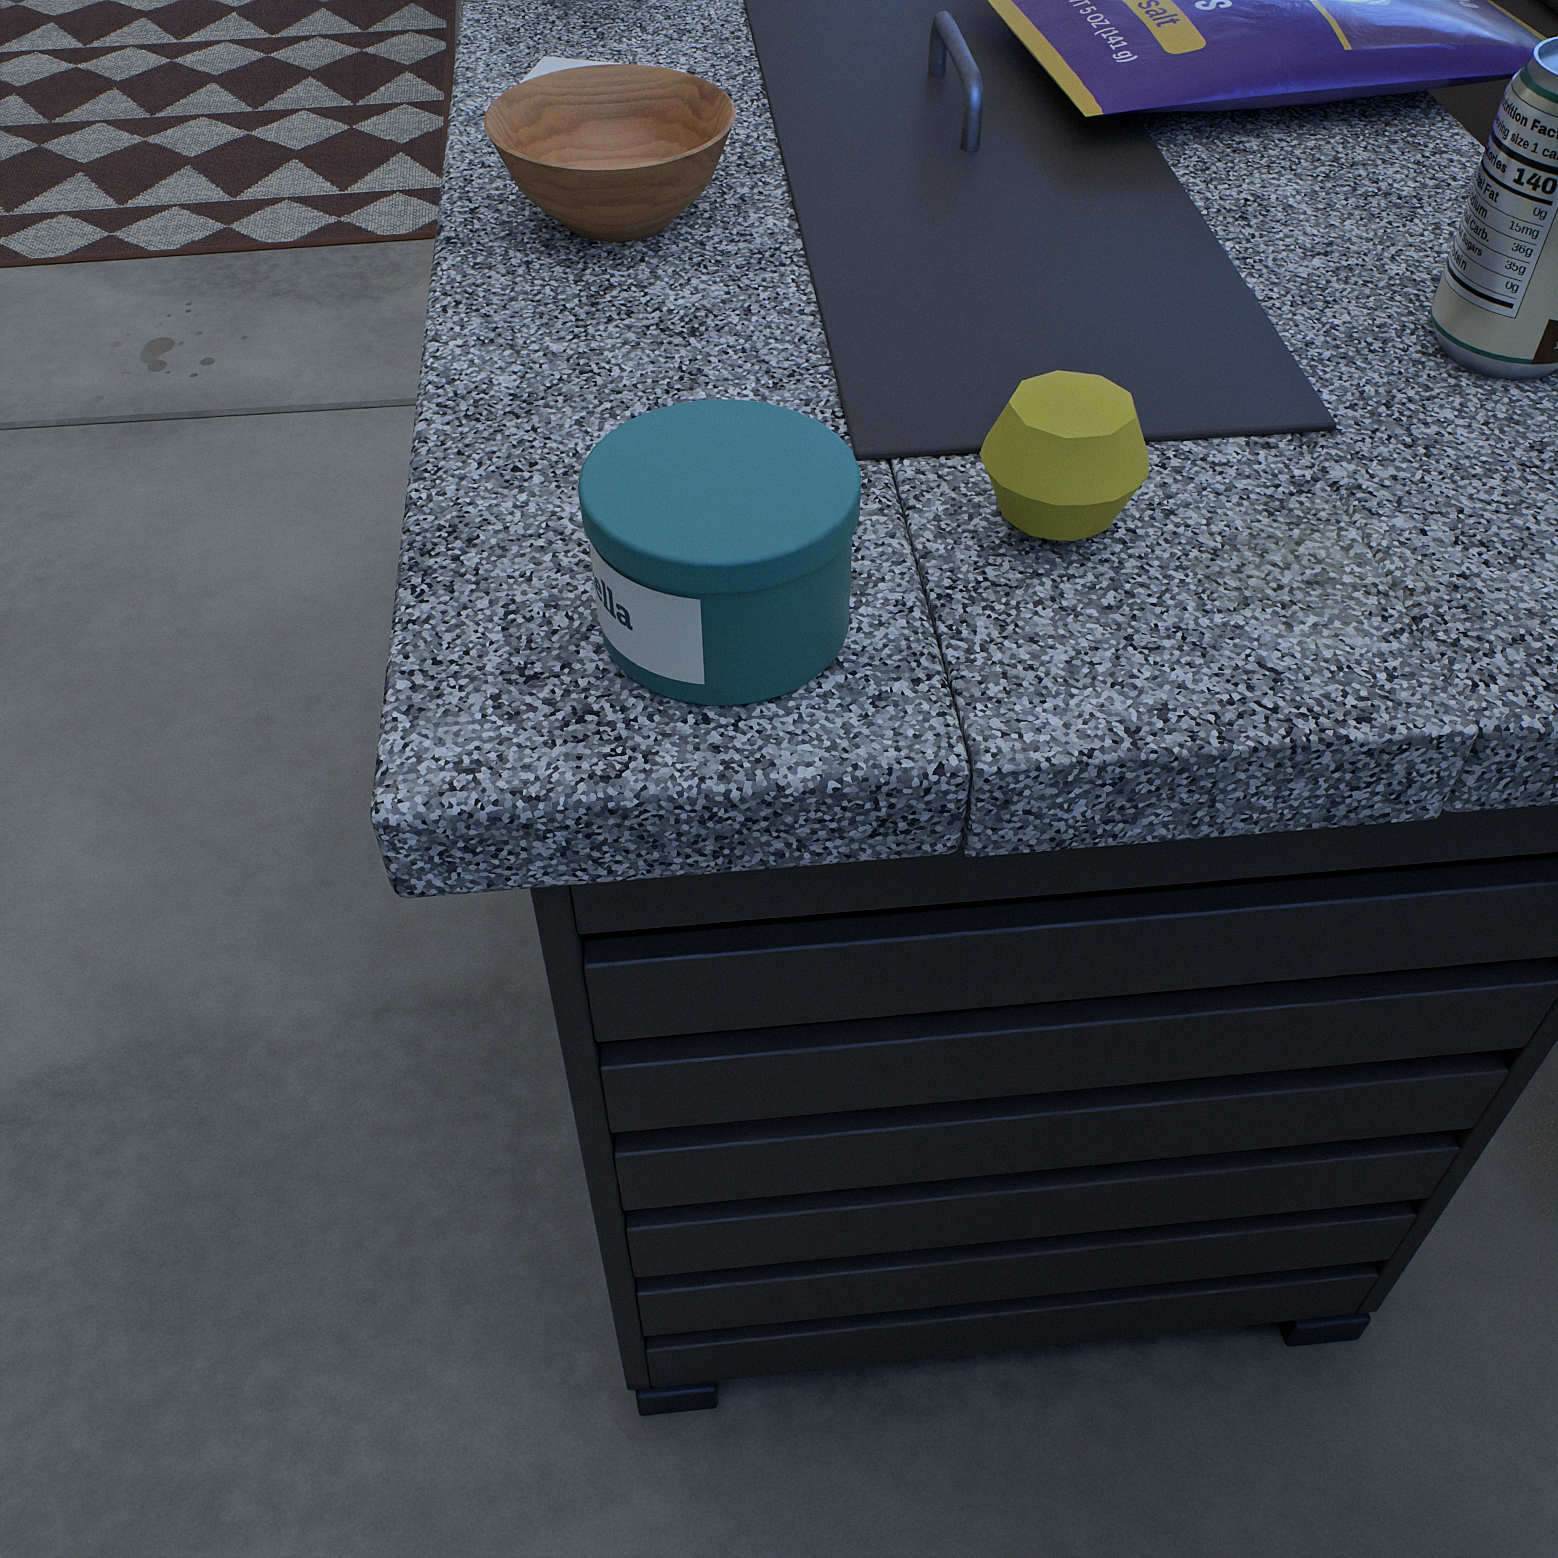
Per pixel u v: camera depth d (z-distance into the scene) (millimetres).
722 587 462
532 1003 1148
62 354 1802
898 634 529
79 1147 1063
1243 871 602
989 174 772
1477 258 616
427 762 486
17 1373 952
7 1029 1133
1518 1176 1045
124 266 1952
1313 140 808
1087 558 558
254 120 2255
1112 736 493
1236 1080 739
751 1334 882
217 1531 887
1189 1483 904
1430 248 724
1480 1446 919
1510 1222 1021
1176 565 555
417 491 589
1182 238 723
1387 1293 926
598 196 687
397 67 2393
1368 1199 829
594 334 670
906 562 557
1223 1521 889
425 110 2278
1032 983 644
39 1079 1102
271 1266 1001
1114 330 664
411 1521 891
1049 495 528
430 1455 917
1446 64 804
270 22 2527
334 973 1168
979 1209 789
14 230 2013
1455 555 559
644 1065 659
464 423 622
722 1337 880
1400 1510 893
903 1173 753
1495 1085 751
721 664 488
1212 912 621
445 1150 1061
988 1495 900
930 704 504
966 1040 671
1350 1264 911
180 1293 989
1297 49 796
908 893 590
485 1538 884
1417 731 495
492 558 559
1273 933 636
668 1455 916
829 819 493
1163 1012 677
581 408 629
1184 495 585
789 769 483
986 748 490
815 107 830
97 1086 1098
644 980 613
